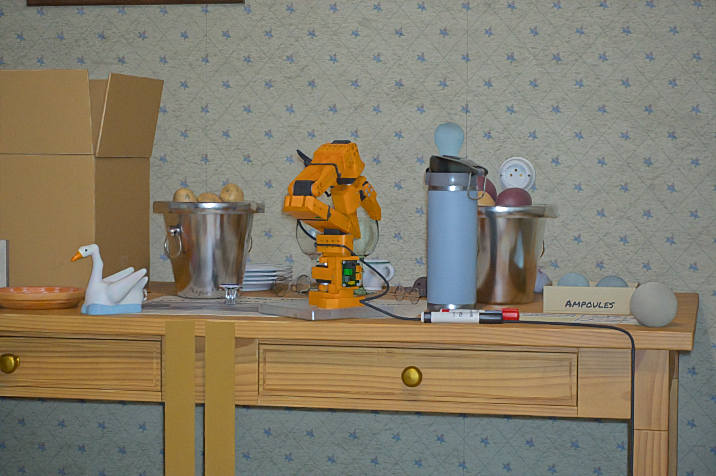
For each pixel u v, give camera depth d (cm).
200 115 342.0
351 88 335.3
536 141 328.2
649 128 323.6
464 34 330.2
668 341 248.6
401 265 334.8
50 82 294.3
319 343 263.8
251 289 320.0
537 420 330.6
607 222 326.0
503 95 329.1
